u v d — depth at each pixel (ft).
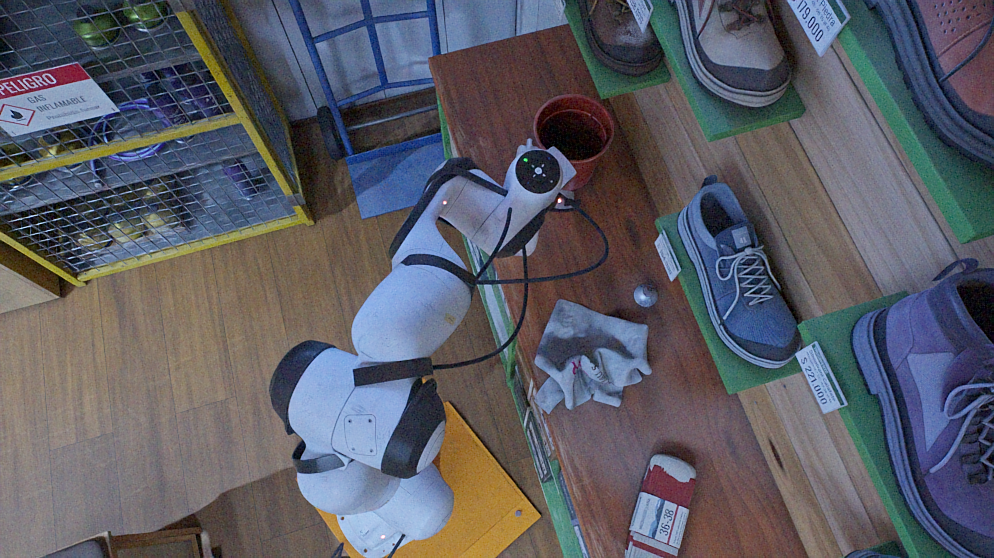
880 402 2.388
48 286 7.191
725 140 3.653
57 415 6.976
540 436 5.531
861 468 3.261
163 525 6.608
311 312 7.390
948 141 1.734
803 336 2.583
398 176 7.969
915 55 1.775
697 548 4.114
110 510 6.653
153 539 5.941
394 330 2.527
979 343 1.893
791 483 4.034
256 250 7.646
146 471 6.786
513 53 5.410
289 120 8.119
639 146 4.898
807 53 2.791
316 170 8.016
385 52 7.563
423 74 8.090
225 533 6.586
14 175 5.467
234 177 7.037
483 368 7.184
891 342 2.288
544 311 4.643
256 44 6.907
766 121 2.880
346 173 8.005
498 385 7.121
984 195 1.712
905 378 2.257
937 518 2.207
